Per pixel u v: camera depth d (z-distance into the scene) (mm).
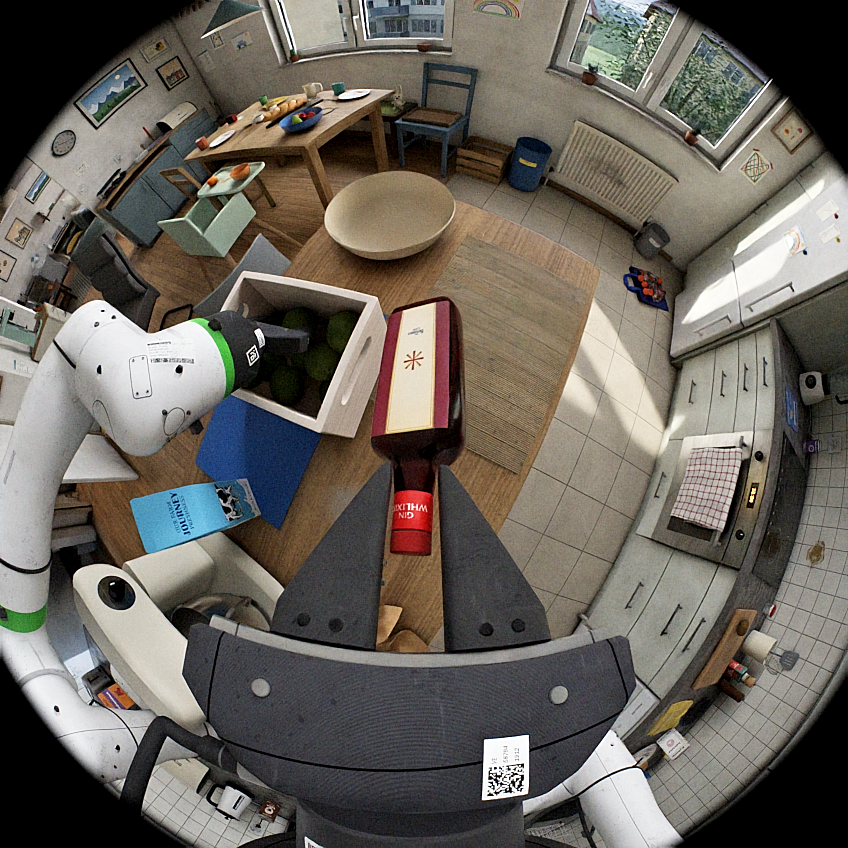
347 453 495
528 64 635
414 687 51
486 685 52
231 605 339
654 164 861
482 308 521
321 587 78
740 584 458
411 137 1536
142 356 142
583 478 1390
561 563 1344
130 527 1324
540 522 1367
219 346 220
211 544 438
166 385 161
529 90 841
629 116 678
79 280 1616
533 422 500
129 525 1325
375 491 119
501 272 530
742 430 743
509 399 503
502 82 847
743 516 589
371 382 479
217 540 443
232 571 434
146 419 143
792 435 502
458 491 122
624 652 55
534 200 1578
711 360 1062
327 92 878
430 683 53
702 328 1066
